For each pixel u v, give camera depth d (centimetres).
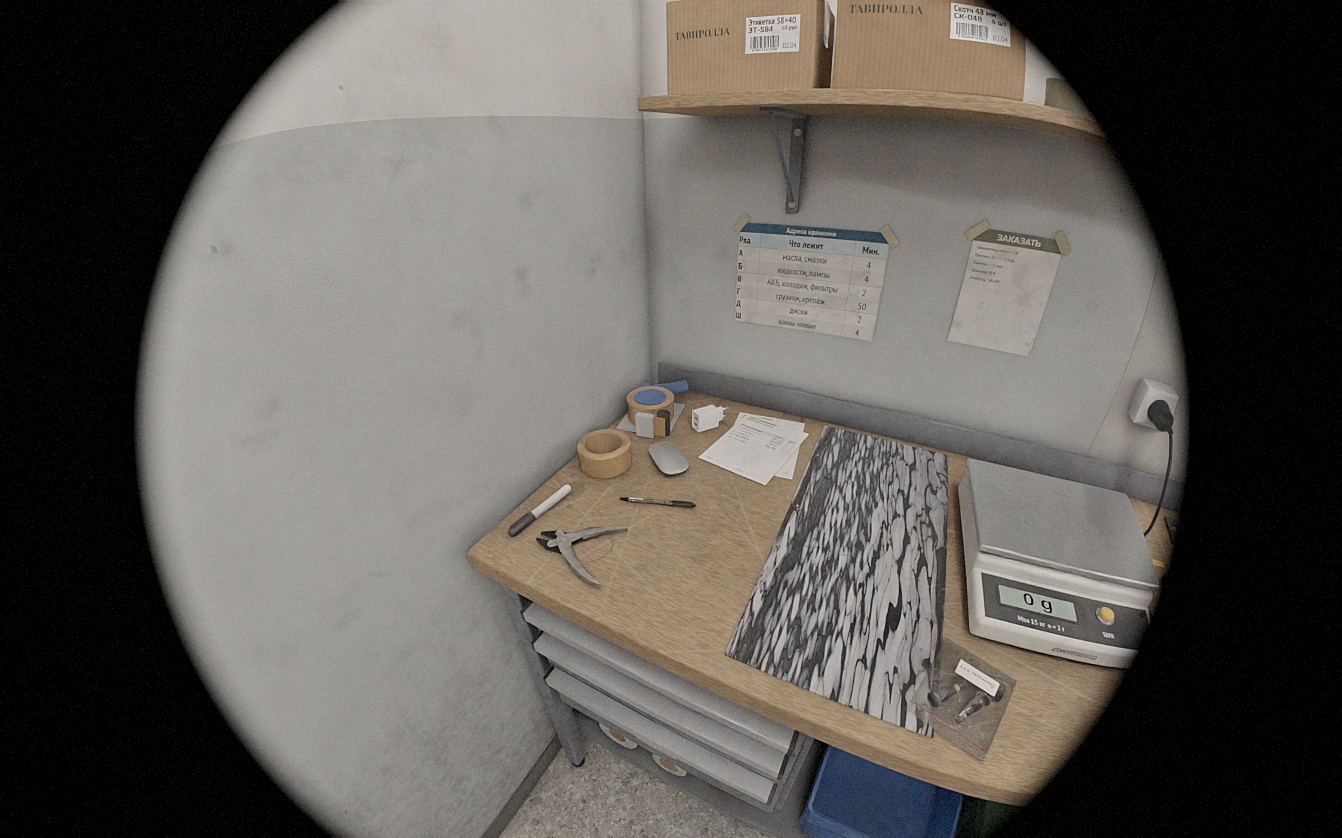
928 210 75.2
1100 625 50.2
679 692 61.6
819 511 77.6
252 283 40.1
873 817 93.3
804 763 105.8
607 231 90.2
